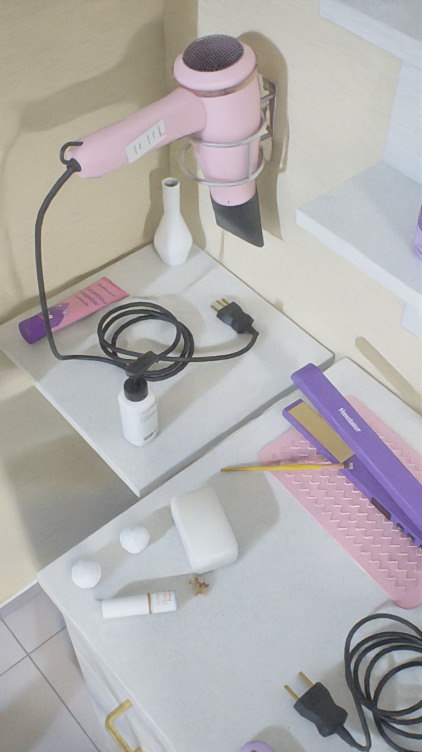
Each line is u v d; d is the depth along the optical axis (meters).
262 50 0.871
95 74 0.959
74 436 1.395
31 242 1.055
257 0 0.838
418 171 0.773
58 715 1.497
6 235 1.020
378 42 0.583
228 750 0.746
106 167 0.763
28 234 1.043
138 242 1.195
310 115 0.866
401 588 0.842
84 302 1.095
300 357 1.057
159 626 0.817
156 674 0.788
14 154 0.952
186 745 0.748
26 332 1.051
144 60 0.995
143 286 1.135
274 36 0.846
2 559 1.485
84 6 0.893
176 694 0.776
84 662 1.008
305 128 0.883
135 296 1.122
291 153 0.922
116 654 0.800
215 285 1.137
